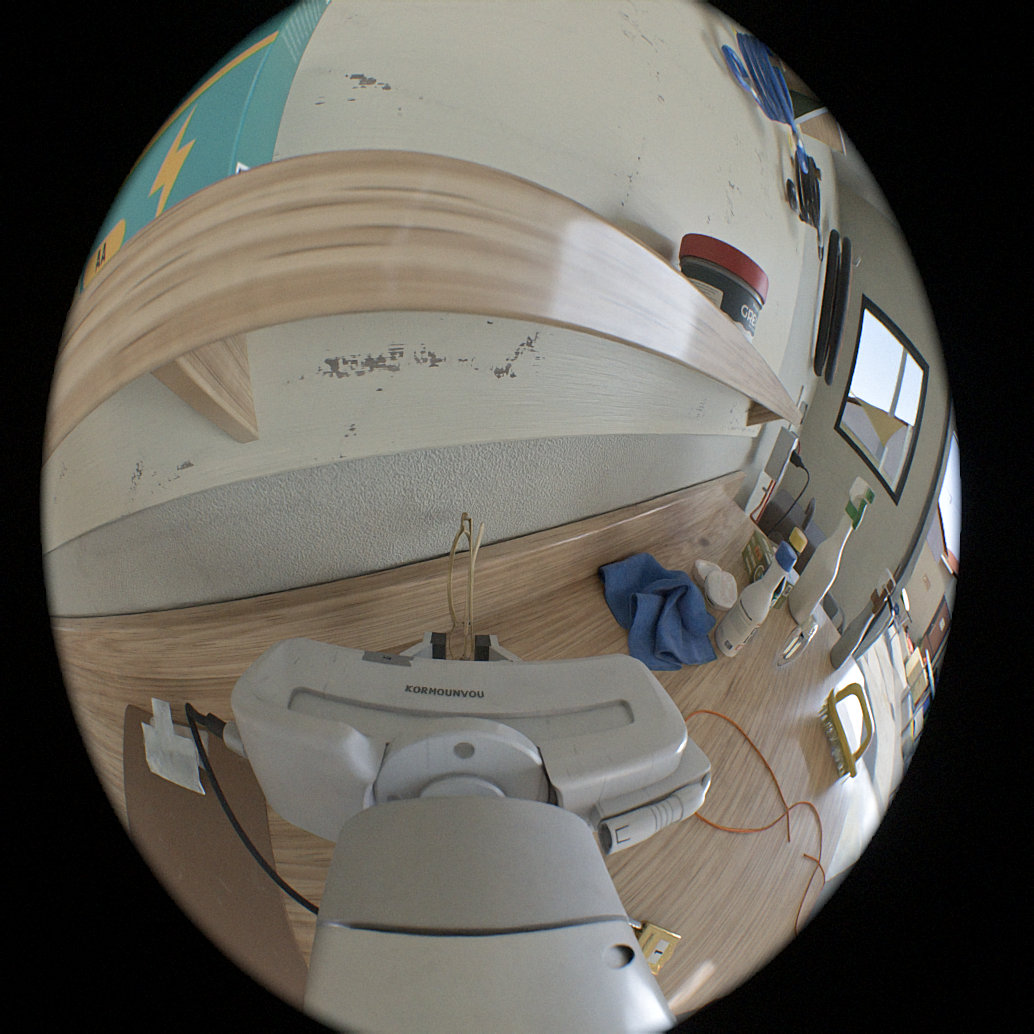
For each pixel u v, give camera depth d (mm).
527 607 301
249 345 88
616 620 305
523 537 268
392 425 146
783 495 685
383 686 106
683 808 61
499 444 211
